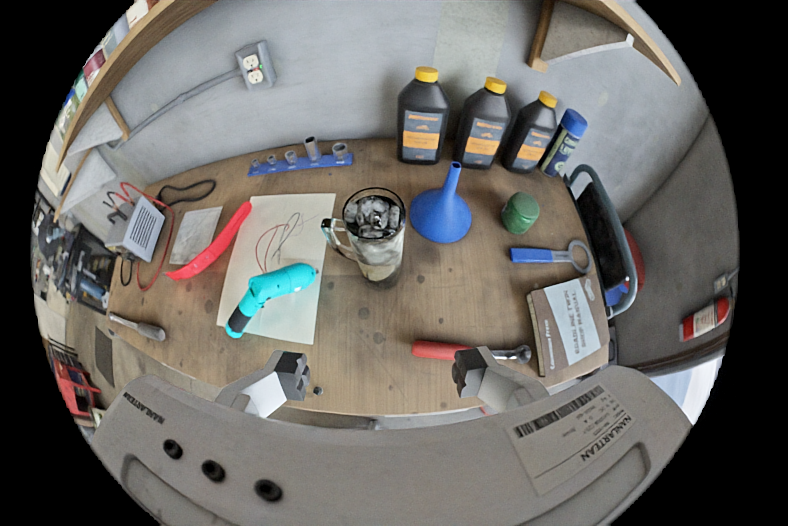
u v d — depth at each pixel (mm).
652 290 591
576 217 453
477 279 397
